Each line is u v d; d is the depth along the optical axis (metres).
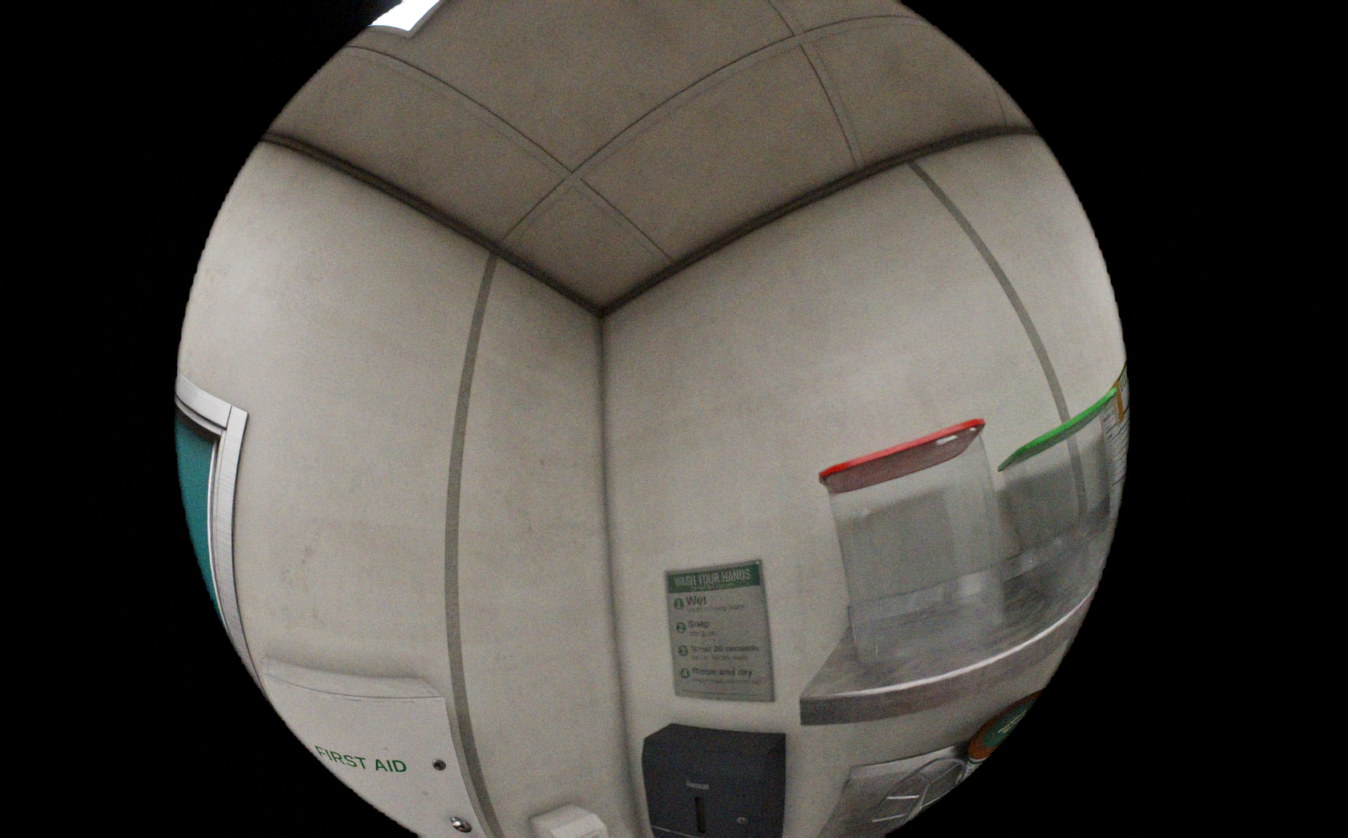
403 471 0.545
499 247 0.878
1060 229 0.327
